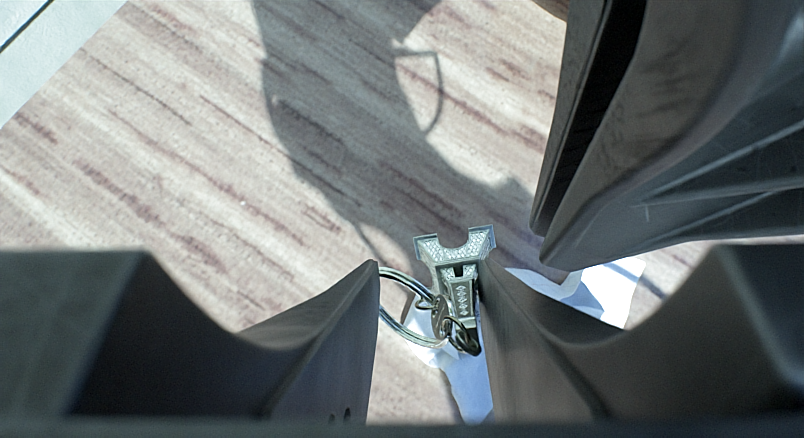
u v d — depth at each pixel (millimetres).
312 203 383
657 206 105
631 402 50
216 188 384
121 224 374
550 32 428
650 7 64
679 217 111
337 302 102
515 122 406
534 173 395
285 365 67
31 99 398
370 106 406
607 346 56
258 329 86
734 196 106
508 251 378
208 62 411
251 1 427
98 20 545
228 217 378
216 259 370
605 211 104
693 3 51
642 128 74
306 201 383
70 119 395
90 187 381
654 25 64
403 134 400
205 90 404
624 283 361
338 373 95
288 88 407
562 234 112
